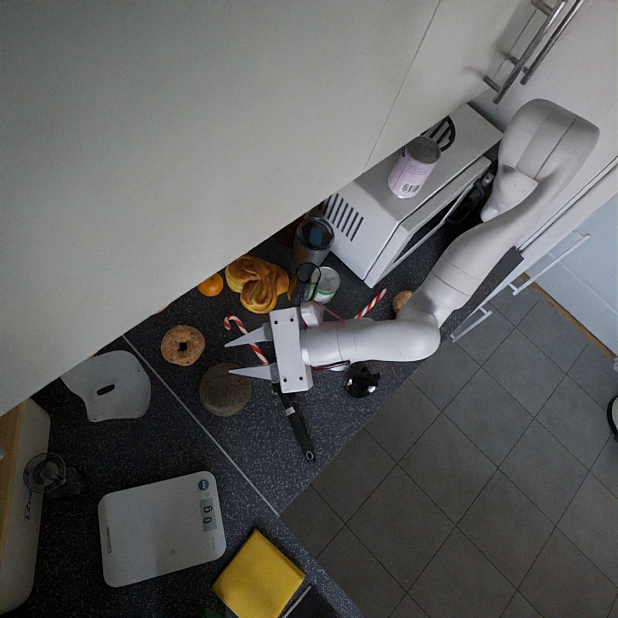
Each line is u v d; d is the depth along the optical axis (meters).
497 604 1.814
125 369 0.976
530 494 2.038
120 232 0.370
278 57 0.352
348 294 1.199
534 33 0.794
